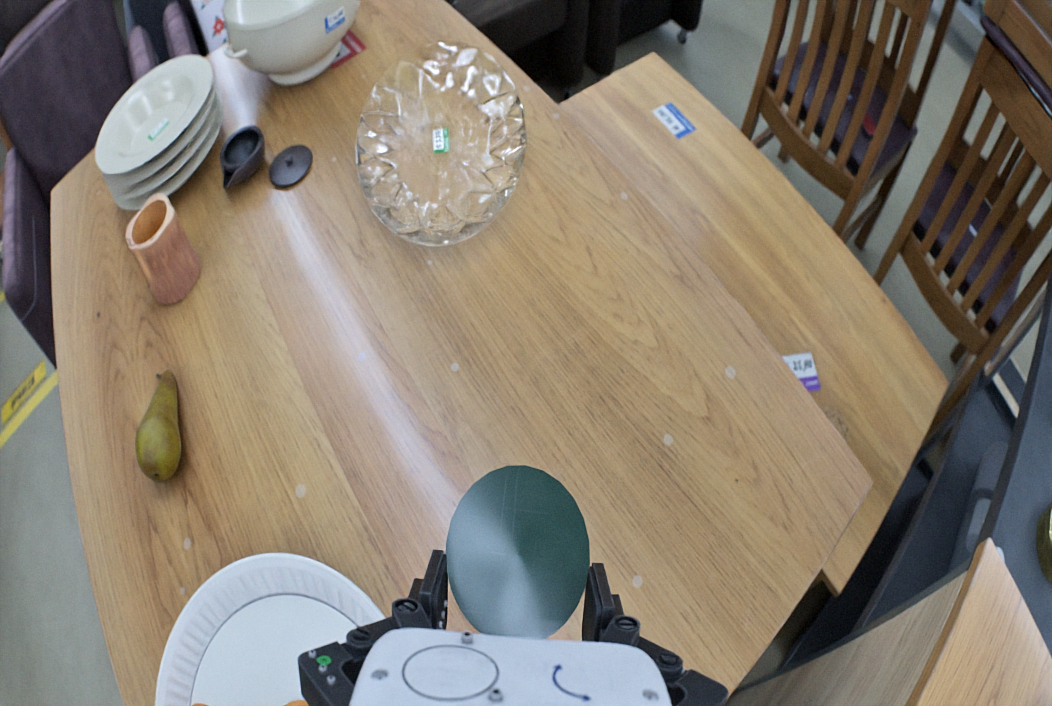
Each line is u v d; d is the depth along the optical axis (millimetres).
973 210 963
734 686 486
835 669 599
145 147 718
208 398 614
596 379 630
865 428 1019
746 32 2265
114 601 499
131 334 653
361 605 491
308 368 633
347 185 755
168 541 537
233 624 503
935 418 1268
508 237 714
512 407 615
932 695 337
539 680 158
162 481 567
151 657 478
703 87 2054
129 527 539
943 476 869
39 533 1245
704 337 654
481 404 616
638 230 721
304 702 416
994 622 354
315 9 744
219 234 724
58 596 1171
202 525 548
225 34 1124
